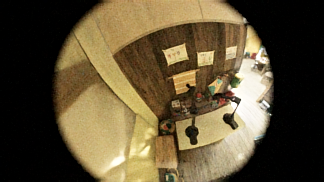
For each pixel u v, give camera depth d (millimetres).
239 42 455
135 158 526
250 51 2189
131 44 593
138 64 771
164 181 554
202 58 726
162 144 987
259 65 1102
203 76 920
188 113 995
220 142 805
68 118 141
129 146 531
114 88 663
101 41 478
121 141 486
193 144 581
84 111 262
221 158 563
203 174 482
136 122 880
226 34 444
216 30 448
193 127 647
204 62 763
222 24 371
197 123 816
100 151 244
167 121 1474
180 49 665
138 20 439
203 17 383
